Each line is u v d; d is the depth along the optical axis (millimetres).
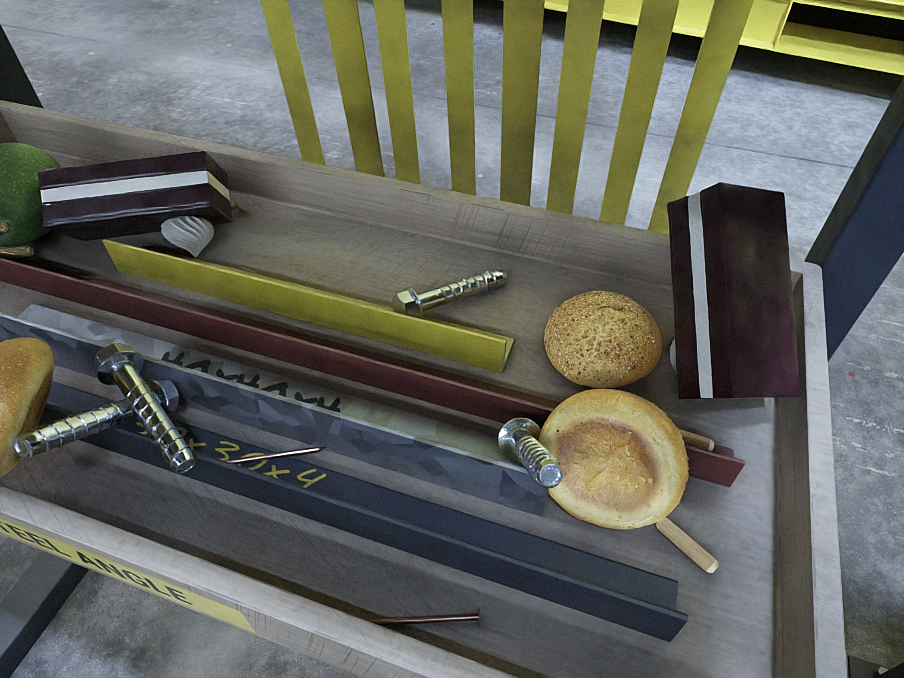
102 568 319
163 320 432
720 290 348
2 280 469
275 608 275
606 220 1004
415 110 1652
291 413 354
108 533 298
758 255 358
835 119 1611
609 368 382
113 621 800
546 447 332
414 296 420
